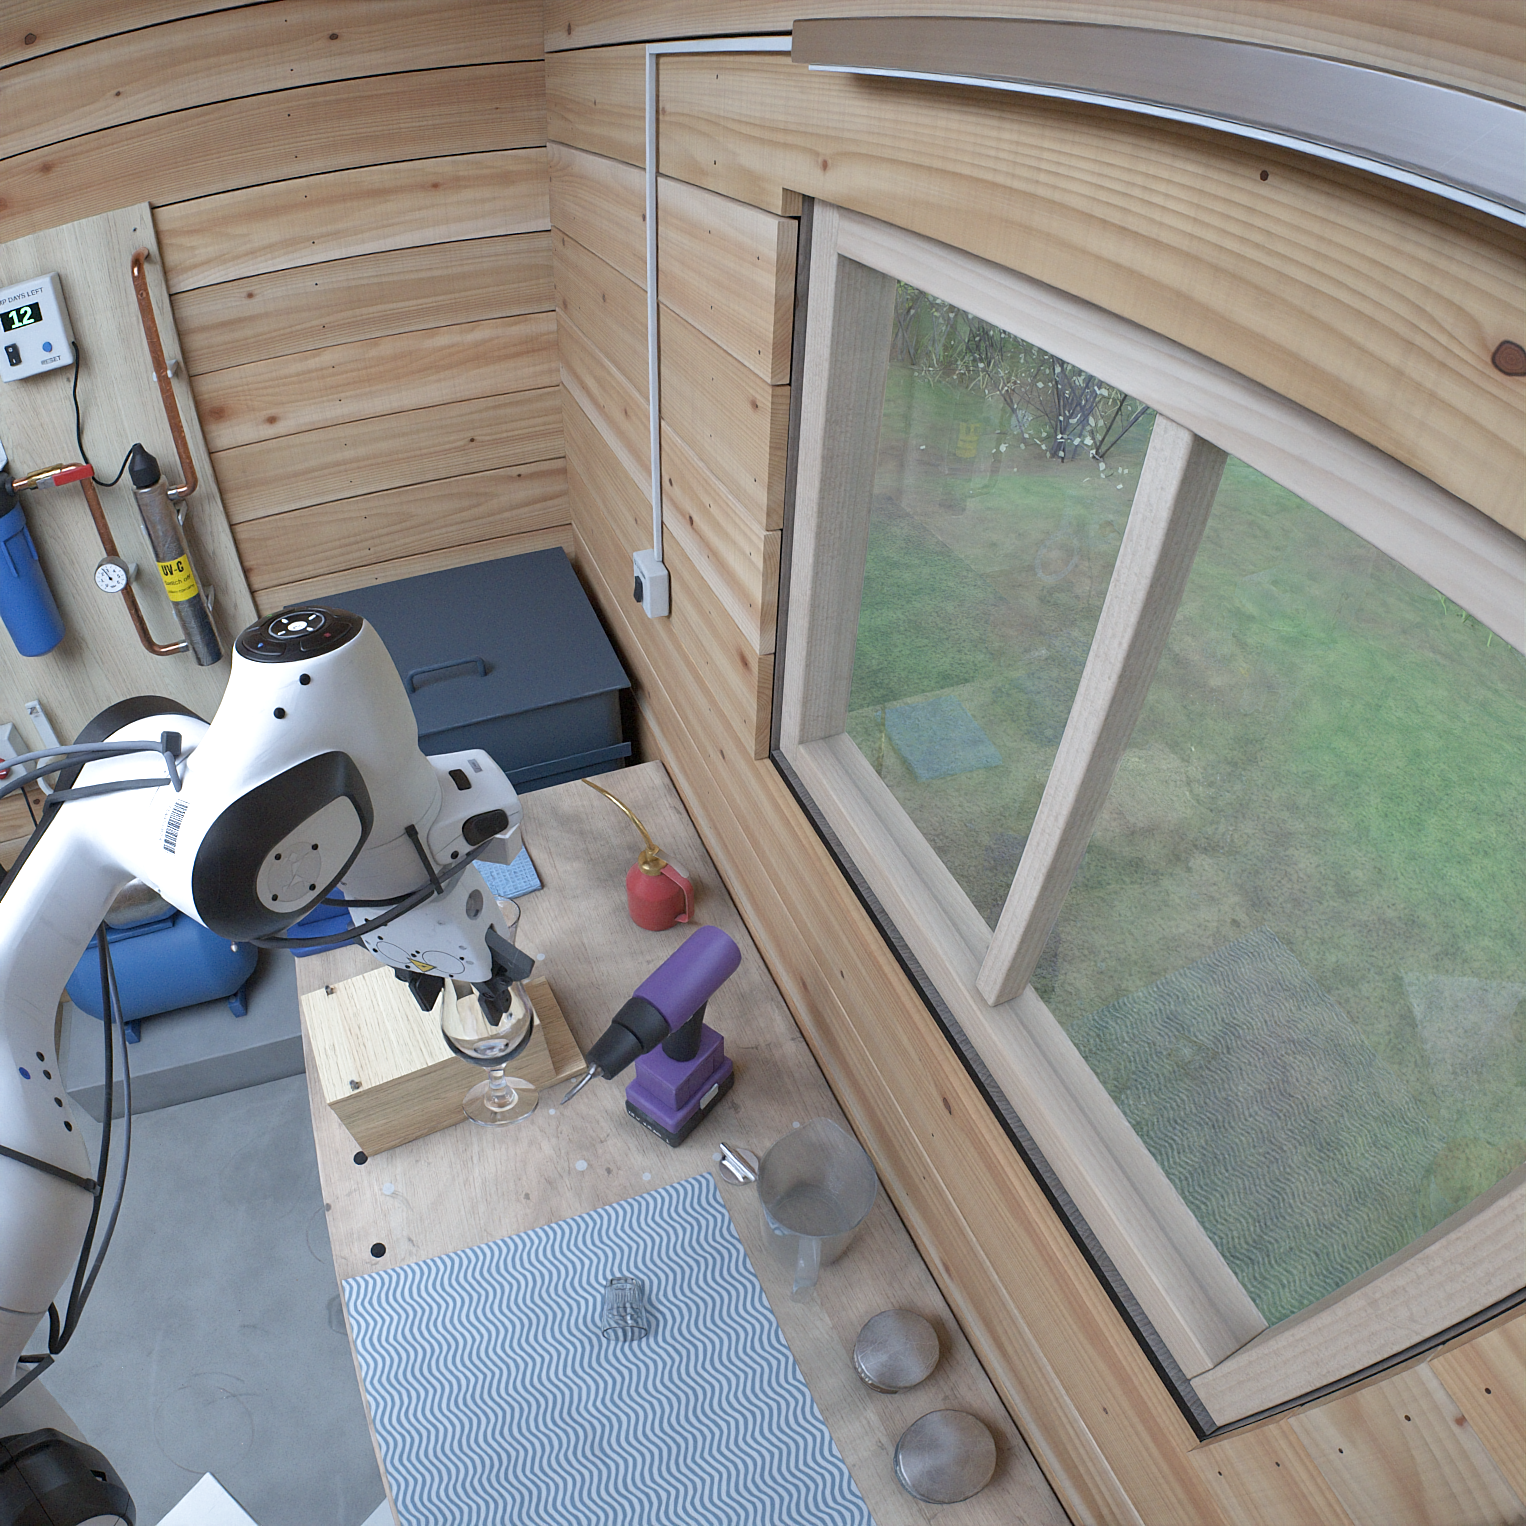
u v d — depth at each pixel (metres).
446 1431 0.741
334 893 1.175
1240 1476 0.452
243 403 1.364
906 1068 0.843
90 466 1.199
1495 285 0.215
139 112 0.987
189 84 0.996
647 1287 0.876
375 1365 0.783
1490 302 0.219
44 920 0.396
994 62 0.335
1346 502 0.324
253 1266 1.576
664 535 1.172
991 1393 0.798
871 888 0.894
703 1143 1.011
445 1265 0.875
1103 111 0.340
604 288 1.169
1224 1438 0.474
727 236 0.751
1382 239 0.247
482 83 1.189
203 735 0.431
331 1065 0.898
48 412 1.189
